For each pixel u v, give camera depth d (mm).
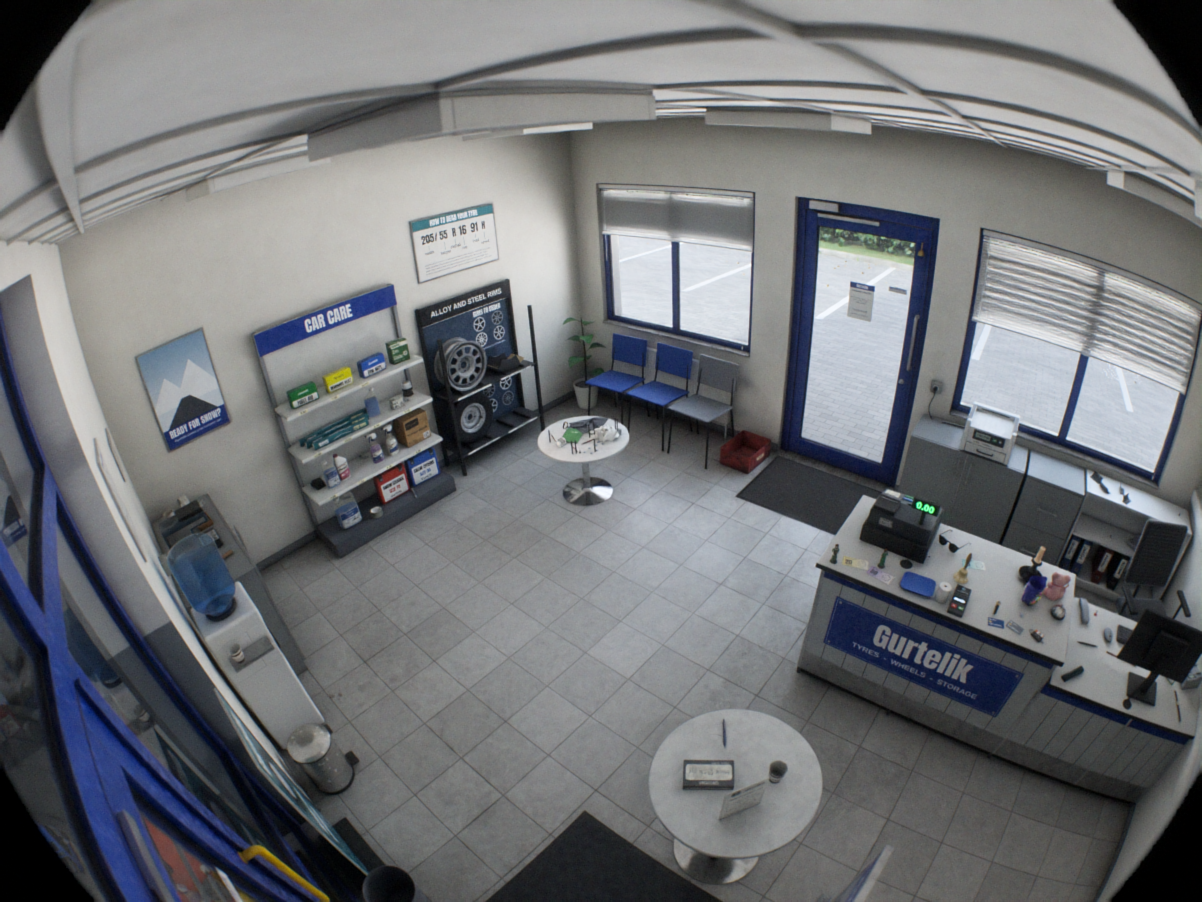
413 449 4628
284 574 4103
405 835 2376
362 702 3102
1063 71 294
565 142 5209
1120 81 251
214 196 3037
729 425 5526
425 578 4058
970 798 2241
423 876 2184
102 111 271
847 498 4577
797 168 3978
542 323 5785
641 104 1171
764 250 4494
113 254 2611
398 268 4360
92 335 2656
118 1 93
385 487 4589
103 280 2611
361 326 4251
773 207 4266
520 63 670
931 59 491
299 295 3789
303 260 3721
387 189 4035
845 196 3836
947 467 3744
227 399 3584
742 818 1777
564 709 3072
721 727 2133
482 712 3063
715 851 1675
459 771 2724
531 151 4948
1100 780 1874
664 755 2044
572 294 5980
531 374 5892
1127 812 1696
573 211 5604
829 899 1036
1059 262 2975
